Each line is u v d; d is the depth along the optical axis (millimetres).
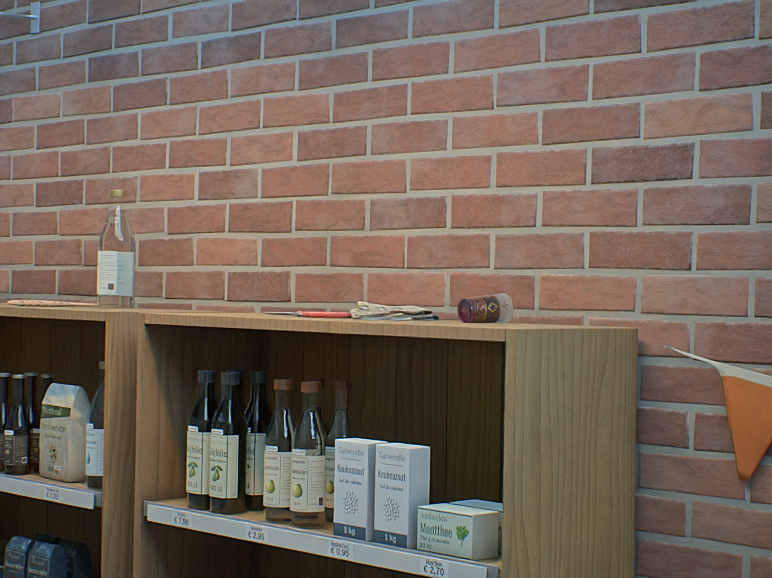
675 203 2652
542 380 2506
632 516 2681
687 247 2635
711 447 2597
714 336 2594
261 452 3061
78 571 3482
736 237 2568
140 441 3158
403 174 3111
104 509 3244
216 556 3294
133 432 3276
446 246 3027
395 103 3132
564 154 2823
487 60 2959
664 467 2664
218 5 3536
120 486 3255
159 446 3185
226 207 3508
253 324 2912
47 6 4035
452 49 3025
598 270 2770
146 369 3160
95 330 3812
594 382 2601
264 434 3065
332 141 3260
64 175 3964
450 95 3024
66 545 3510
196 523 3019
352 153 3217
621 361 2652
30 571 3476
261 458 3061
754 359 2540
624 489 2663
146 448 3163
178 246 3628
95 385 3809
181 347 3220
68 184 3952
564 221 2821
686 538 2632
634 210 2713
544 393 2510
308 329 2804
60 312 3368
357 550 2702
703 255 2613
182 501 3176
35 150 4067
